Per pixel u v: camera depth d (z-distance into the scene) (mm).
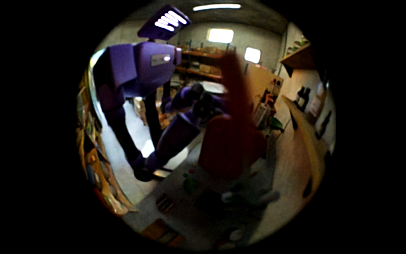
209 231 235
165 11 174
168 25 313
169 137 374
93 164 435
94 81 161
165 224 207
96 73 158
